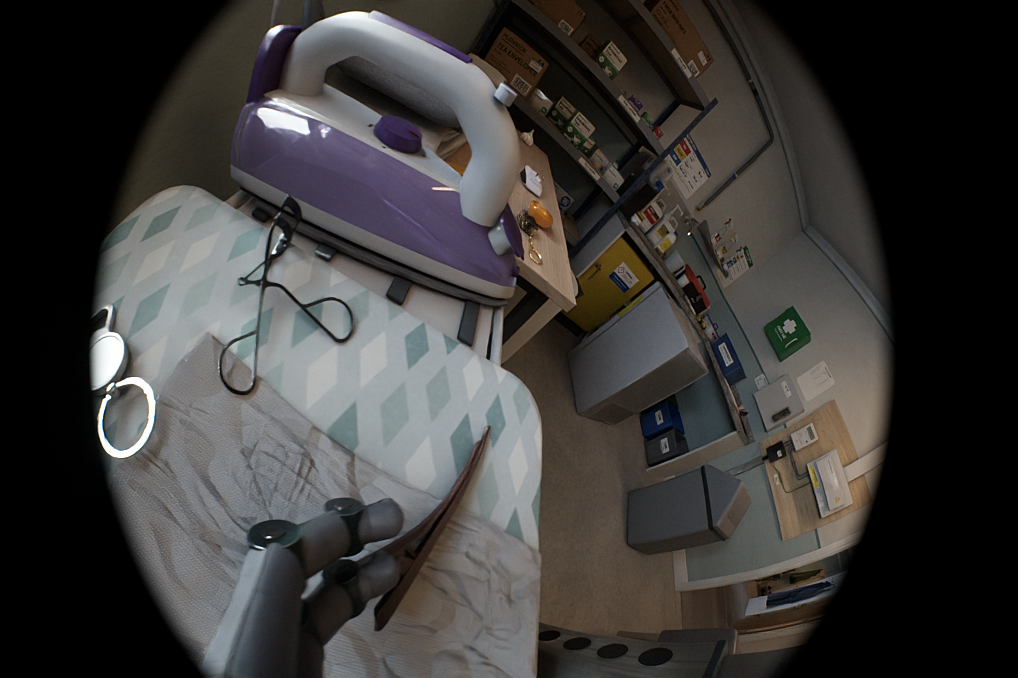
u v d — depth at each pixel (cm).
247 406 9.1
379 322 15.9
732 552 130.0
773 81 78.4
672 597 147.7
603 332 172.2
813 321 124.0
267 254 10.6
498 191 17.7
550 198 71.0
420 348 16.9
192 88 10.6
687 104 109.9
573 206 191.9
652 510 143.1
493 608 11.5
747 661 14.9
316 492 9.6
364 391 13.4
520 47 98.0
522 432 18.8
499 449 17.0
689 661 20.7
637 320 148.2
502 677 9.4
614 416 178.5
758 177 131.2
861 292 82.3
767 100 89.8
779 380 139.4
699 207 166.0
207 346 8.5
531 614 12.1
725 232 173.2
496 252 21.7
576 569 115.6
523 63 104.0
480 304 25.8
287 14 15.6
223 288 10.1
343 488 10.4
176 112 10.3
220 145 18.9
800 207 126.3
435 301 23.0
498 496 15.3
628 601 123.1
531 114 118.9
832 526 70.2
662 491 144.6
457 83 12.8
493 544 13.4
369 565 7.4
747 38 70.1
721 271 185.7
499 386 19.6
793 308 136.9
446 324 22.6
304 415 10.9
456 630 10.0
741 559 121.2
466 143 54.2
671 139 138.4
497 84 68.7
